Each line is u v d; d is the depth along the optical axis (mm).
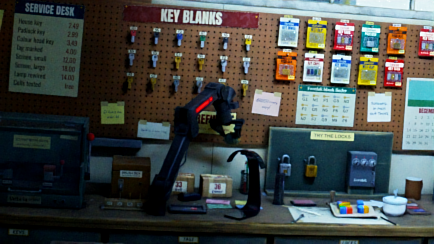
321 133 4077
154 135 3919
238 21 4001
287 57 4041
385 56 4203
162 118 3927
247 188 3960
